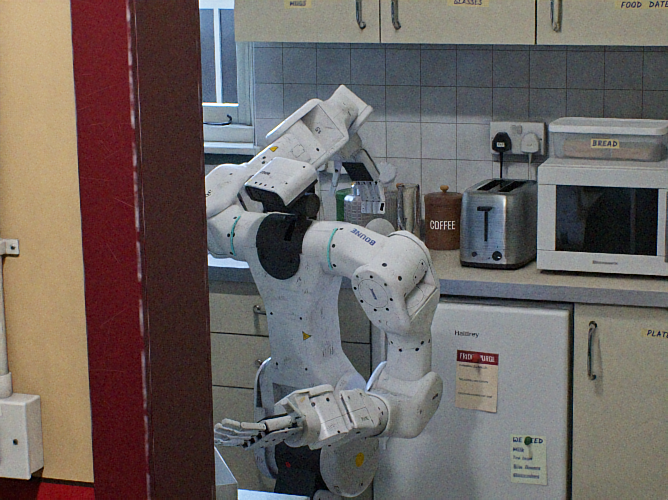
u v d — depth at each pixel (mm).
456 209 4207
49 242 1678
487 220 3962
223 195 3252
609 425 3864
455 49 4307
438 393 3164
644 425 3836
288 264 3111
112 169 1621
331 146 3493
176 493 1751
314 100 3474
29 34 1636
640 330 3792
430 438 3986
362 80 4408
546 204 3880
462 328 3900
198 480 1808
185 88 1719
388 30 4051
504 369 3888
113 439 1685
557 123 4007
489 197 3957
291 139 3411
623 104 4194
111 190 1626
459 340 3909
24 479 1700
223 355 4155
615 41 3877
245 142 4625
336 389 3163
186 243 1742
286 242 3110
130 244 1632
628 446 3859
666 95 4155
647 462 3852
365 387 3145
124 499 1696
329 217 4520
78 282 1676
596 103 4216
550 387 3860
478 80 4304
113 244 1638
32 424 1705
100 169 1626
